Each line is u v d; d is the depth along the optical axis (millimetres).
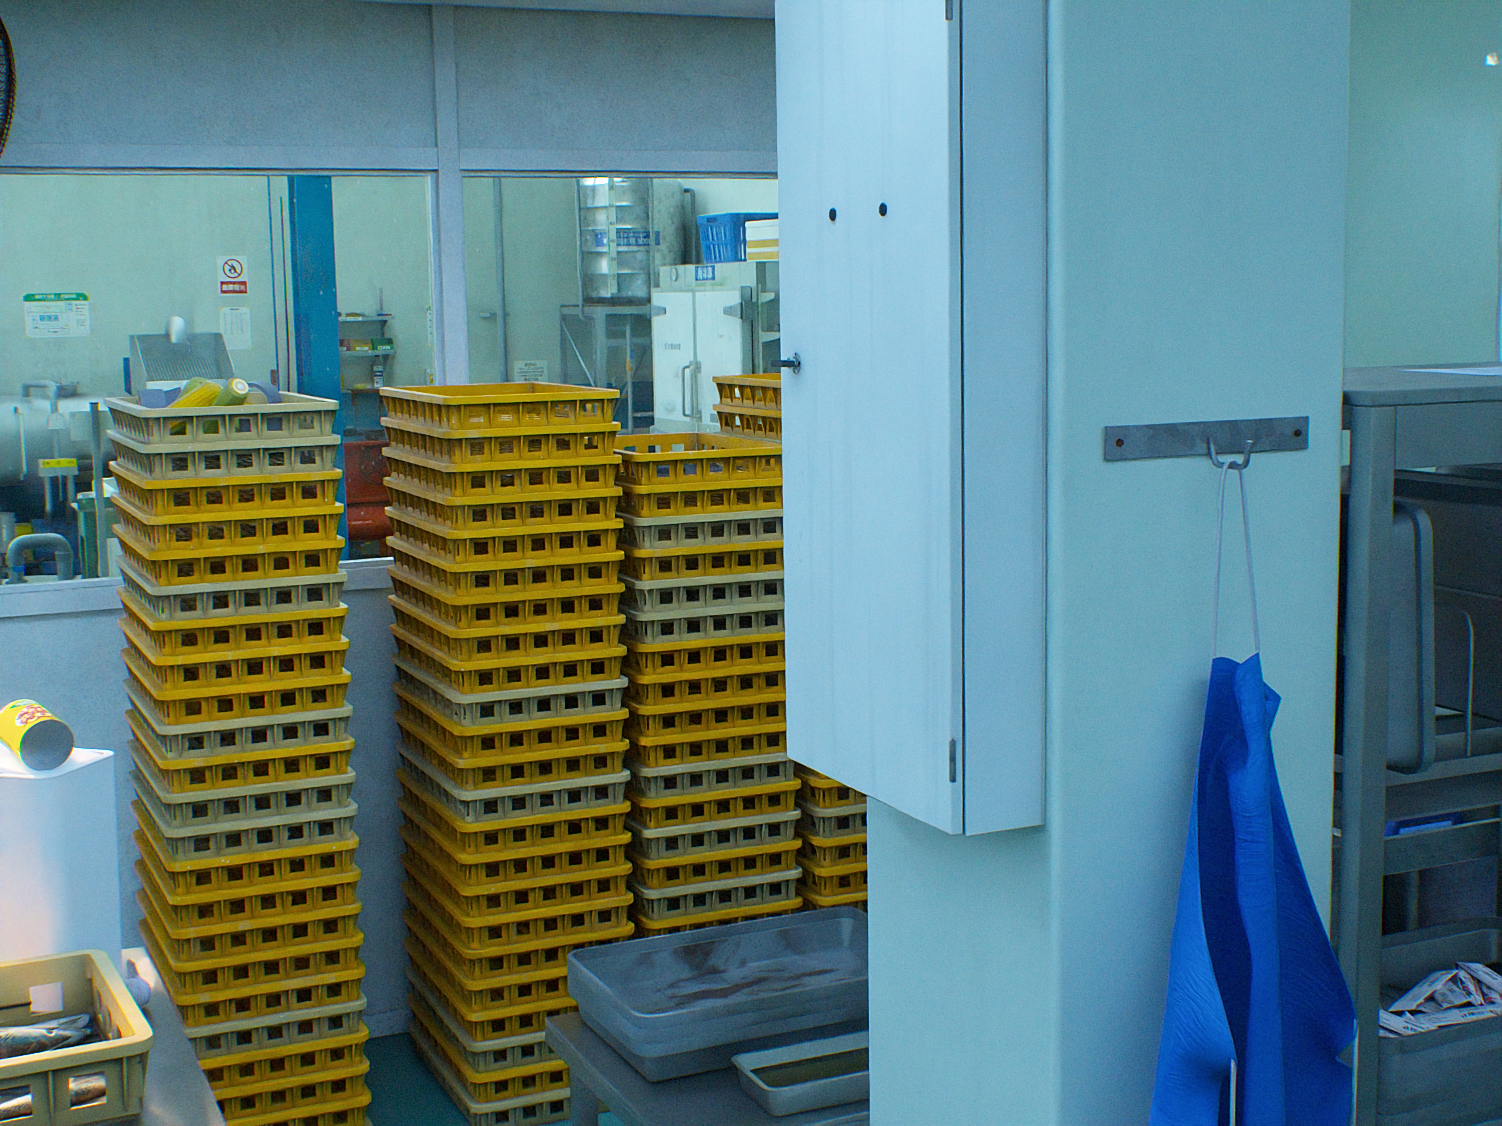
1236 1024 2480
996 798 2356
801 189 2579
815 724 2657
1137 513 2368
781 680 4561
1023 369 2303
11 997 2689
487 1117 4379
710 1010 3092
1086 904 2404
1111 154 2295
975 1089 2596
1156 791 2427
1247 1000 2453
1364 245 6153
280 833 4096
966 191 2245
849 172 2452
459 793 4264
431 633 4420
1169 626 2406
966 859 2575
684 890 4504
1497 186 6347
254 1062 4137
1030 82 2263
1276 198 2398
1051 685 2358
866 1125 2972
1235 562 2436
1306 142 2407
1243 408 2414
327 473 4041
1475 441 2521
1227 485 2418
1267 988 2382
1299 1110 2562
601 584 4342
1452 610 2868
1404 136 6168
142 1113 2441
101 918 2836
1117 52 2282
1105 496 2346
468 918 4309
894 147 2343
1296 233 2416
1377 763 2516
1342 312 2460
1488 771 2802
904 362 2358
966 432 2281
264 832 4253
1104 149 2290
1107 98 2284
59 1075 2374
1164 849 2443
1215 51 2337
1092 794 2389
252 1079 4139
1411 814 2556
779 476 4498
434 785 4518
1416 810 2577
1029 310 2297
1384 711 2510
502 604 4255
